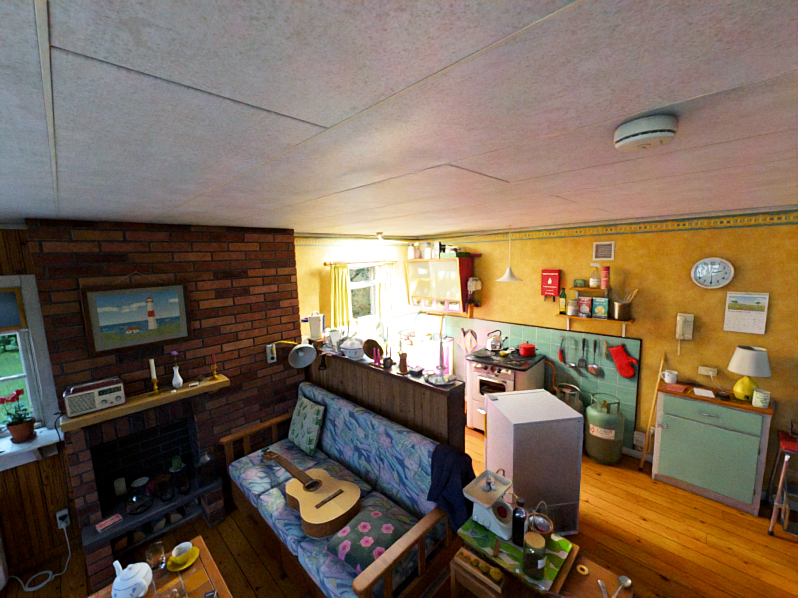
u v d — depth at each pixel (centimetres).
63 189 113.2
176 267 225.8
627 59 46.1
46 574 206.1
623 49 43.7
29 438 199.1
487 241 383.1
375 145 78.4
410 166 97.9
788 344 230.8
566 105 60.1
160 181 106.3
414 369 228.0
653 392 288.7
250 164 90.6
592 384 321.7
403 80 49.8
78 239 190.6
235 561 211.0
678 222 263.9
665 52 44.7
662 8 36.5
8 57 41.4
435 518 166.9
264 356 274.8
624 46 43.1
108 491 232.2
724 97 58.9
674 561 201.8
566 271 326.9
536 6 35.6
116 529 198.7
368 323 405.9
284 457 250.4
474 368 343.6
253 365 268.7
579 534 223.1
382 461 214.9
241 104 55.9
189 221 212.6
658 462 267.6
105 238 198.9
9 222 190.9
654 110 63.5
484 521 164.6
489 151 85.8
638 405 297.6
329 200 151.0
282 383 288.1
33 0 32.8
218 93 51.9
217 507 240.2
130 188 114.8
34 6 33.6
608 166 105.2
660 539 217.3
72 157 80.2
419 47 42.0
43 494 212.2
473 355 349.2
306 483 205.6
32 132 64.6
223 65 44.6
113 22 36.0
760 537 216.5
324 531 174.8
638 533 222.4
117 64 43.6
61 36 38.0
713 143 85.0
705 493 252.1
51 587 197.6
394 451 205.9
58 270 185.7
